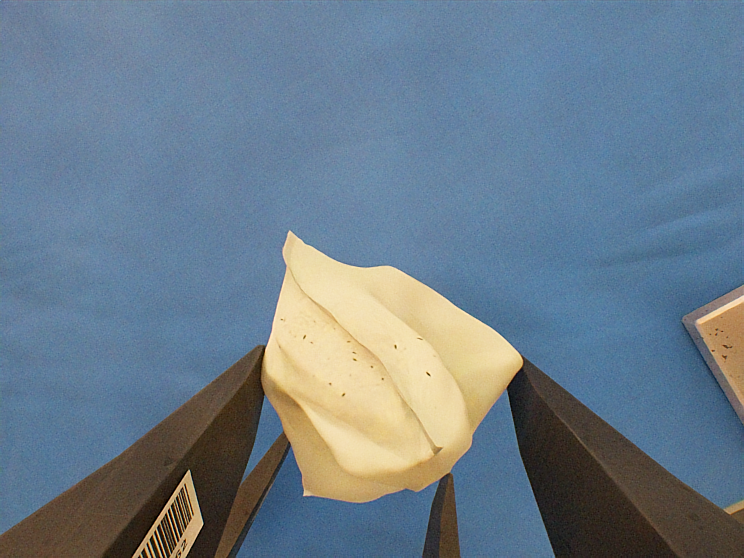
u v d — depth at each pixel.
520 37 0.197
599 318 0.205
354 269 0.101
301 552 0.229
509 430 0.213
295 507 0.227
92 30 0.216
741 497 0.205
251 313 0.220
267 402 0.224
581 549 0.069
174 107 0.215
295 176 0.212
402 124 0.205
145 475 0.060
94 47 0.216
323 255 0.107
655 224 0.199
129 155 0.219
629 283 0.202
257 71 0.210
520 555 0.218
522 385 0.089
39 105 0.222
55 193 0.225
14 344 0.234
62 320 0.230
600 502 0.064
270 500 0.228
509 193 0.204
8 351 0.235
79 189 0.223
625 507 0.058
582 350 0.206
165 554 0.061
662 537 0.052
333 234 0.213
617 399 0.207
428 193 0.207
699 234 0.197
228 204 0.217
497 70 0.199
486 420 0.214
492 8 0.197
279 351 0.092
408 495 0.221
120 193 0.221
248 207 0.216
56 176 0.224
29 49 0.219
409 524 0.222
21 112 0.223
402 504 0.221
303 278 0.096
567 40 0.196
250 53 0.209
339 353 0.081
